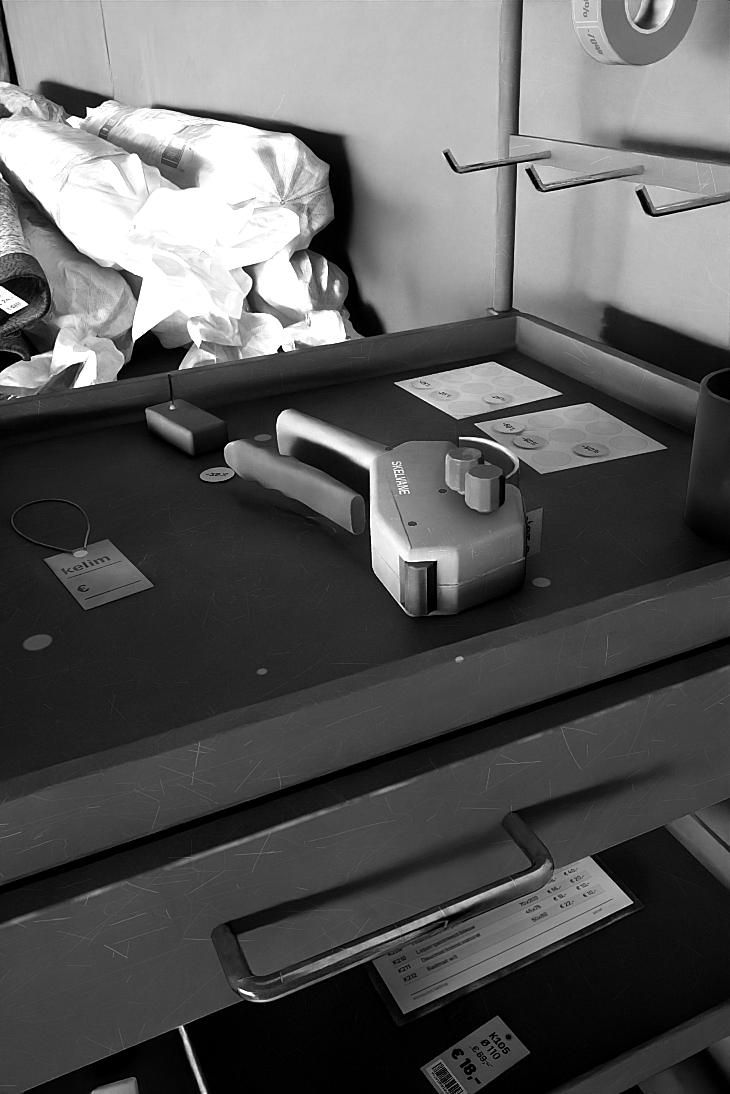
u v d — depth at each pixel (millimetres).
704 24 735
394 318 1361
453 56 1064
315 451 626
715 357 806
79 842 363
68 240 1365
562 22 884
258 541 568
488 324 854
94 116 2119
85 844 365
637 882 790
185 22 1930
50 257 1373
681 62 764
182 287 1131
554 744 434
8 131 1955
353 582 522
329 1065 662
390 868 424
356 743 402
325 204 1355
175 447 701
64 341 1232
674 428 694
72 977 373
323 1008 701
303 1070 660
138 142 1701
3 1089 383
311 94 1443
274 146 1302
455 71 1067
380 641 472
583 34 645
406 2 1129
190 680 450
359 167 1350
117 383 741
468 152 1082
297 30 1435
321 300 1407
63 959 367
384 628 482
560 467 642
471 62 1035
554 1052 664
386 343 820
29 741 416
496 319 856
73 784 351
